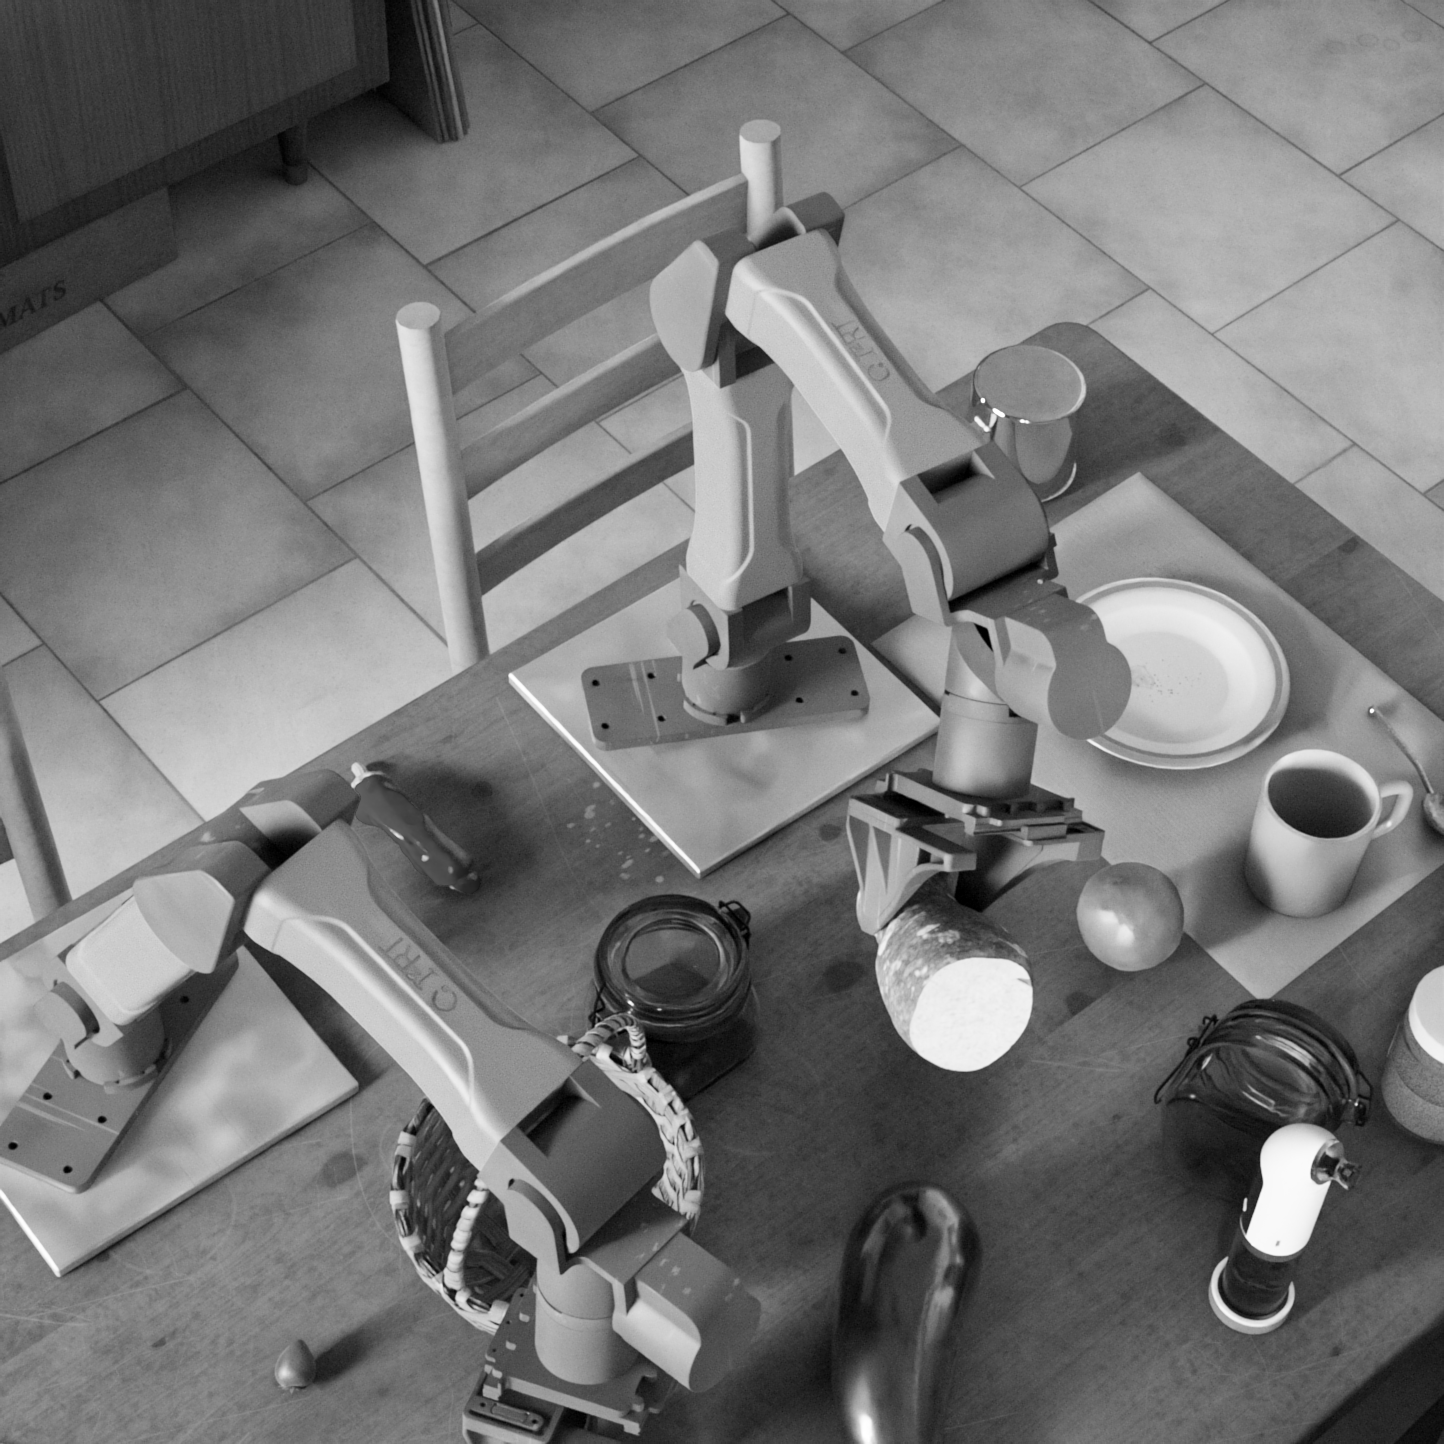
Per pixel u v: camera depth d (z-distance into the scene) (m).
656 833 2.045
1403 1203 1.885
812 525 2.241
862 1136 1.902
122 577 3.182
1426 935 2.019
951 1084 1.929
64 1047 1.889
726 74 3.757
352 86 3.452
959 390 2.339
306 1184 1.866
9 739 2.128
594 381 2.365
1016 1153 1.898
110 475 3.276
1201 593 2.181
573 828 2.051
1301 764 2.002
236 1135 1.874
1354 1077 1.857
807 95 3.736
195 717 3.063
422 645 3.136
